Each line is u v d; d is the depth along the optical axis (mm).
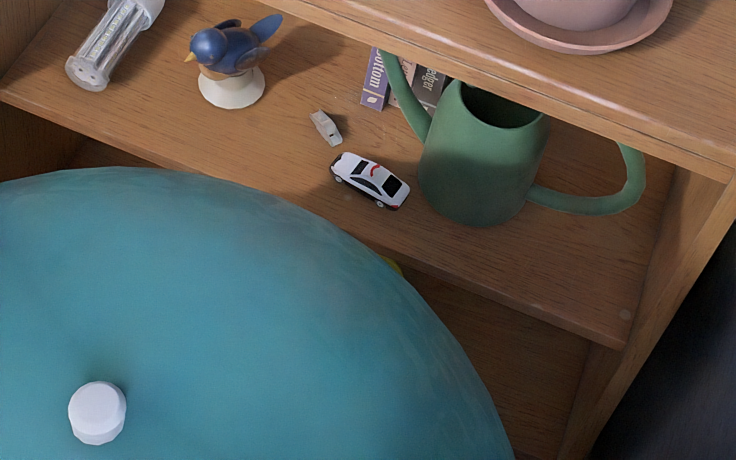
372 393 694
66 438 608
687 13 992
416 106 1194
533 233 1197
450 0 955
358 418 676
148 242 711
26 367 630
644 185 1104
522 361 1405
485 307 1441
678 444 1112
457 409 748
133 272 686
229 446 627
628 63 947
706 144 913
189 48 1160
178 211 749
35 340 642
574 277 1174
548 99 935
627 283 1180
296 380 668
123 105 1205
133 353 644
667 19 984
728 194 941
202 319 671
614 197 1132
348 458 657
